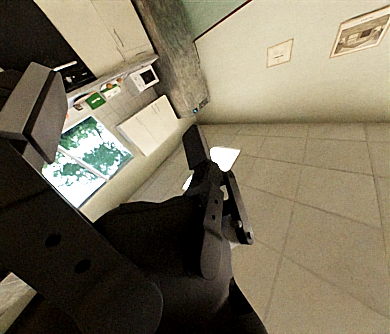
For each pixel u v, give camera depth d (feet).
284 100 5.949
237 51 5.532
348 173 3.746
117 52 4.204
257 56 5.246
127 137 6.337
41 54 2.940
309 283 2.586
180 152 9.385
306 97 5.312
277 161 5.257
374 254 2.454
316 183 3.973
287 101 5.901
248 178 5.299
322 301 2.343
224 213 0.286
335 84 4.445
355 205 3.148
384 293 2.094
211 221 0.172
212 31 5.464
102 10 3.596
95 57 3.793
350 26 3.320
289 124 6.573
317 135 5.291
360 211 3.022
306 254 2.932
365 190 3.266
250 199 4.606
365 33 3.257
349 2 3.077
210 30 5.476
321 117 5.520
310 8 3.520
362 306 2.105
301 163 4.686
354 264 2.486
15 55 2.653
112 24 3.877
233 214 0.266
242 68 5.970
